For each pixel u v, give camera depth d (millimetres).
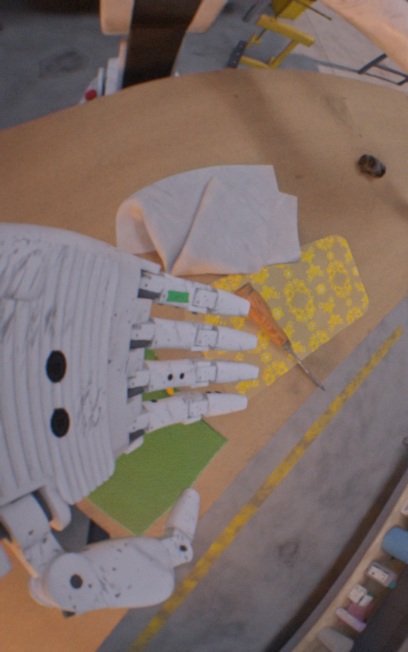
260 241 329
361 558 1168
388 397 1787
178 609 370
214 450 264
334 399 1398
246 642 535
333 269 450
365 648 887
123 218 166
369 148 529
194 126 218
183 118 199
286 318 372
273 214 347
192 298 95
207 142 243
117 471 144
